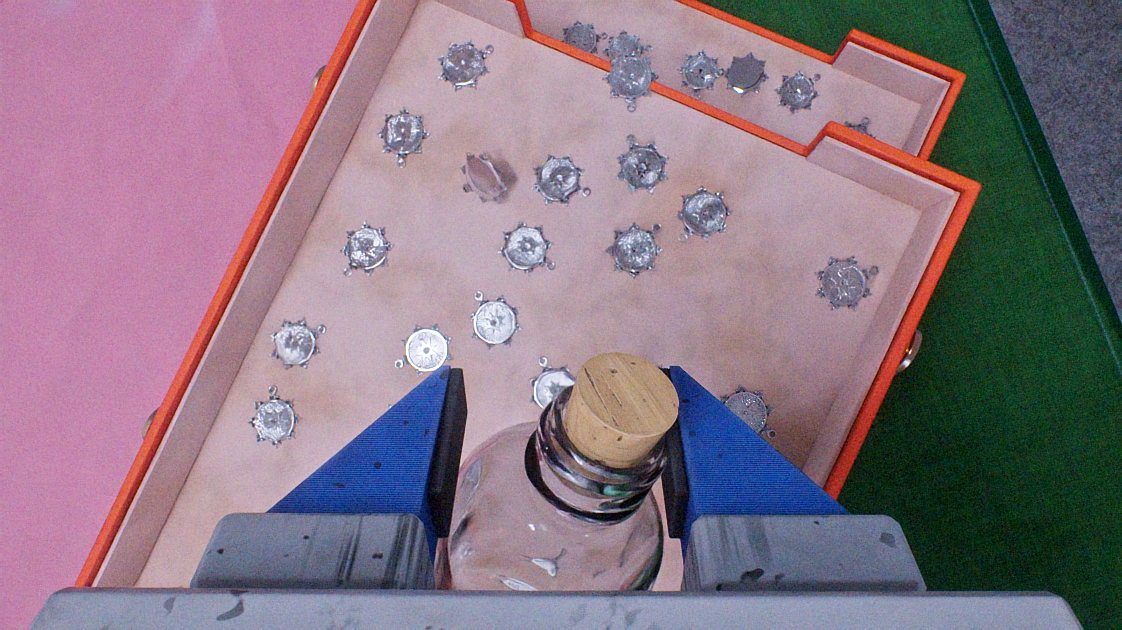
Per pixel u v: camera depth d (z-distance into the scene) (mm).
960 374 357
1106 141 1022
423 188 290
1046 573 347
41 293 410
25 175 416
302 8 405
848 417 243
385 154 293
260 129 402
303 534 90
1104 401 349
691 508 98
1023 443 352
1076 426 350
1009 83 364
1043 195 359
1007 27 1046
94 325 404
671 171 281
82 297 407
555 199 283
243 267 265
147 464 263
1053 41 1038
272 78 404
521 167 287
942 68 319
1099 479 347
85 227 409
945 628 69
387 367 287
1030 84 1038
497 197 278
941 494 354
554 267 281
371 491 98
